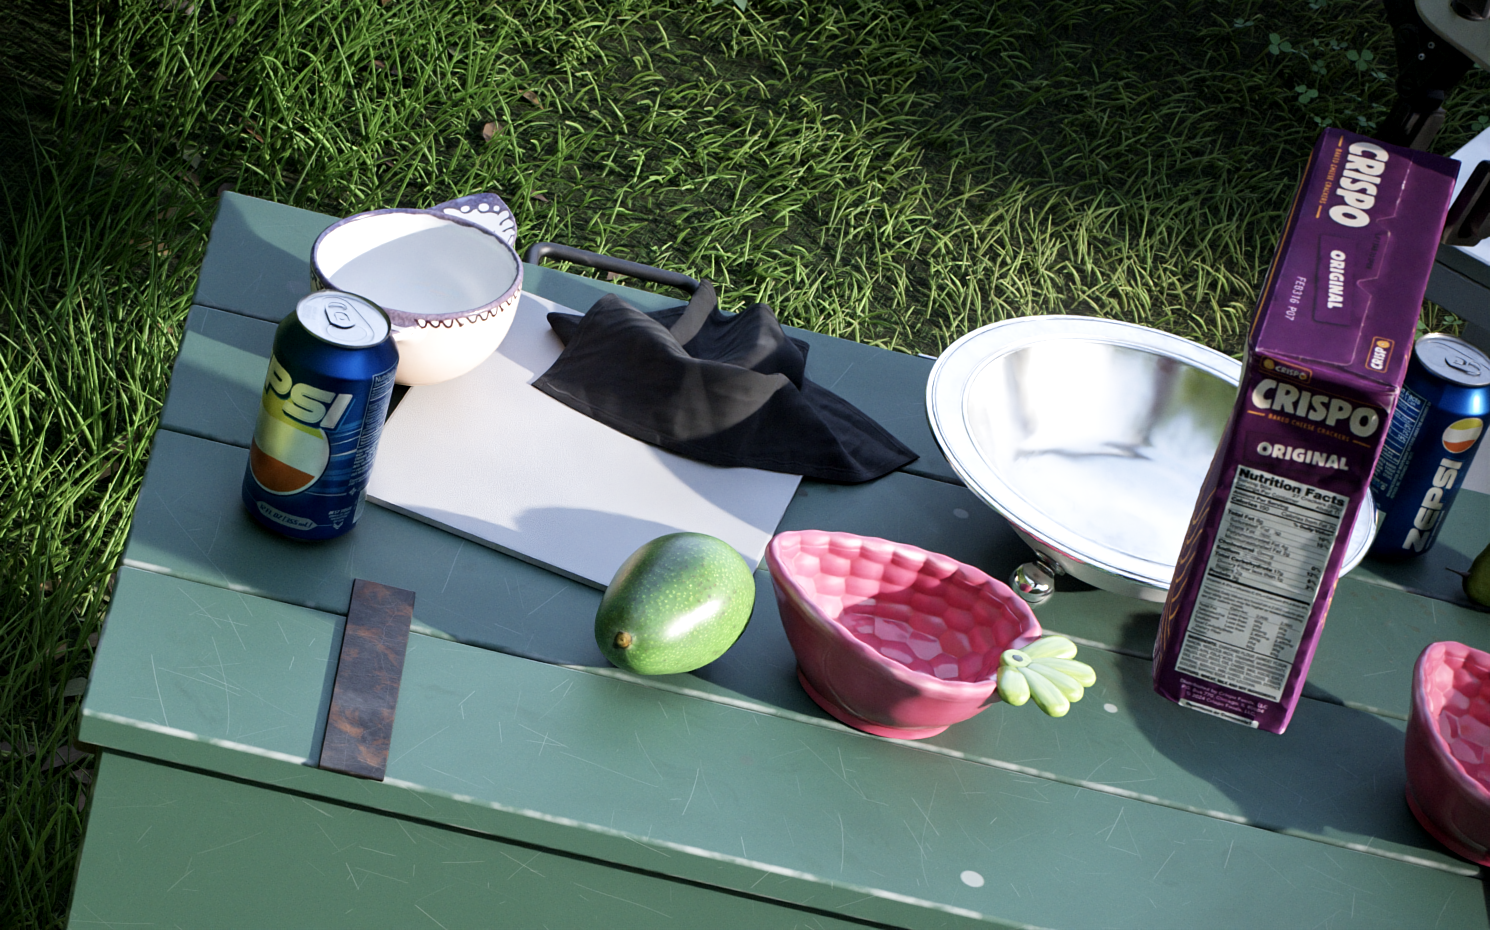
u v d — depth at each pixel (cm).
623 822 187.9
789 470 212.8
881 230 348.8
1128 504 217.0
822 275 336.7
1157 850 195.8
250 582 195.5
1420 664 203.0
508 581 200.5
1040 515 203.4
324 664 191.9
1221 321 351.5
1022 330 216.9
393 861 190.9
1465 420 213.8
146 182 310.9
